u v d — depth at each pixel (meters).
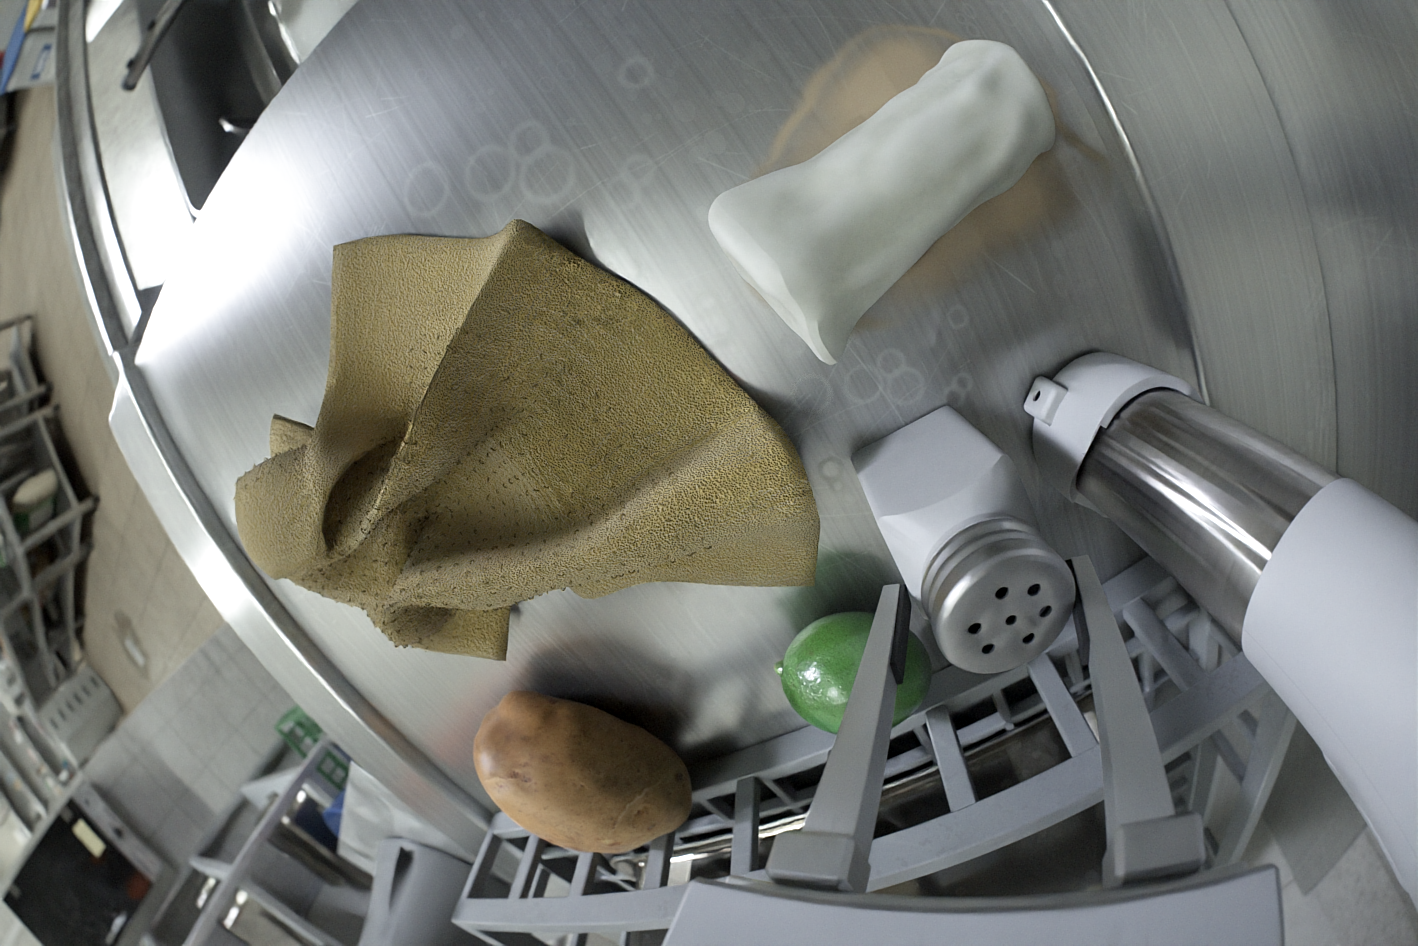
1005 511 0.135
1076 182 0.157
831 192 0.129
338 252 0.177
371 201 0.177
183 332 0.203
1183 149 0.132
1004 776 0.229
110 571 1.670
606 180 0.173
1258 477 0.088
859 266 0.133
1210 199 0.137
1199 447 0.111
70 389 1.234
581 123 0.164
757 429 0.189
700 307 0.189
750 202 0.132
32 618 1.310
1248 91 0.112
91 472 1.404
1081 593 0.120
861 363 0.193
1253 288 0.147
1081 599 0.119
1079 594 0.121
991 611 0.119
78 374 1.198
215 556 0.247
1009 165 0.126
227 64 0.301
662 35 0.150
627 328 0.191
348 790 0.472
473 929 0.243
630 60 0.154
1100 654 0.102
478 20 0.146
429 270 0.185
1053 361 0.185
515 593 0.185
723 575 0.230
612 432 0.206
